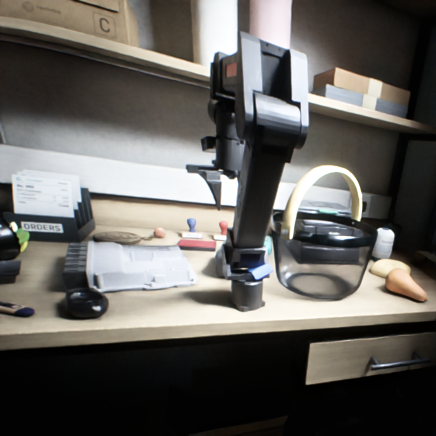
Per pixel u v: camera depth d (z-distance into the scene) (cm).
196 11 73.3
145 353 119.2
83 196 84.5
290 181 113.2
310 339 71.6
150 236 93.5
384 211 128.0
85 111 84.8
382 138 119.7
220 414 116.3
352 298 77.0
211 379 111.6
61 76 80.5
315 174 64.4
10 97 78.6
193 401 109.4
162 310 57.8
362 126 114.8
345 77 85.8
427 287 93.2
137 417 112.4
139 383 123.3
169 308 58.8
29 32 60.8
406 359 84.0
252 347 136.5
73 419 108.2
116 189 90.6
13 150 79.4
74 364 111.0
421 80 116.1
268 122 40.9
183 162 98.1
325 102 84.9
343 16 98.3
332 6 96.2
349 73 85.8
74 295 51.7
